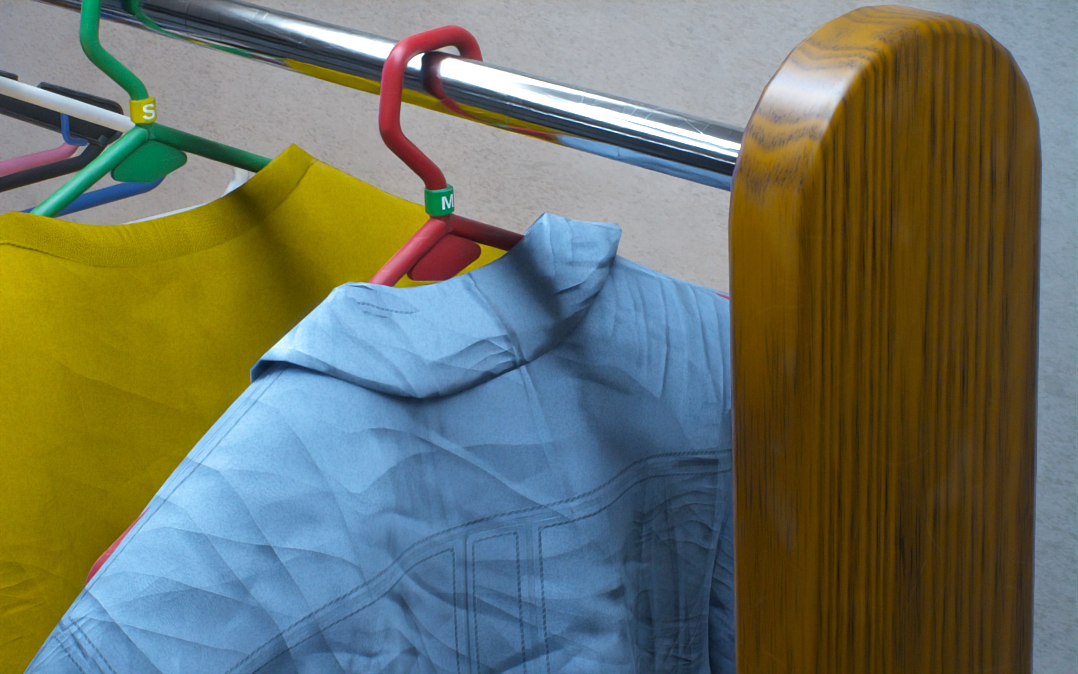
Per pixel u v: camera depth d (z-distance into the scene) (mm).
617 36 2042
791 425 1137
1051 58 1773
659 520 1466
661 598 1490
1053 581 1872
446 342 1359
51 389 1494
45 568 1504
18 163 1921
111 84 2506
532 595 1416
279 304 1572
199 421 1564
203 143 1547
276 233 1565
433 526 1381
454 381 1363
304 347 1319
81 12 1494
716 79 1982
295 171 1572
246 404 1314
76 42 2529
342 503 1318
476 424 1380
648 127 1241
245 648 1302
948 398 1186
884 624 1192
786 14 1921
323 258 1579
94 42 1495
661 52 2014
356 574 1326
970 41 1147
